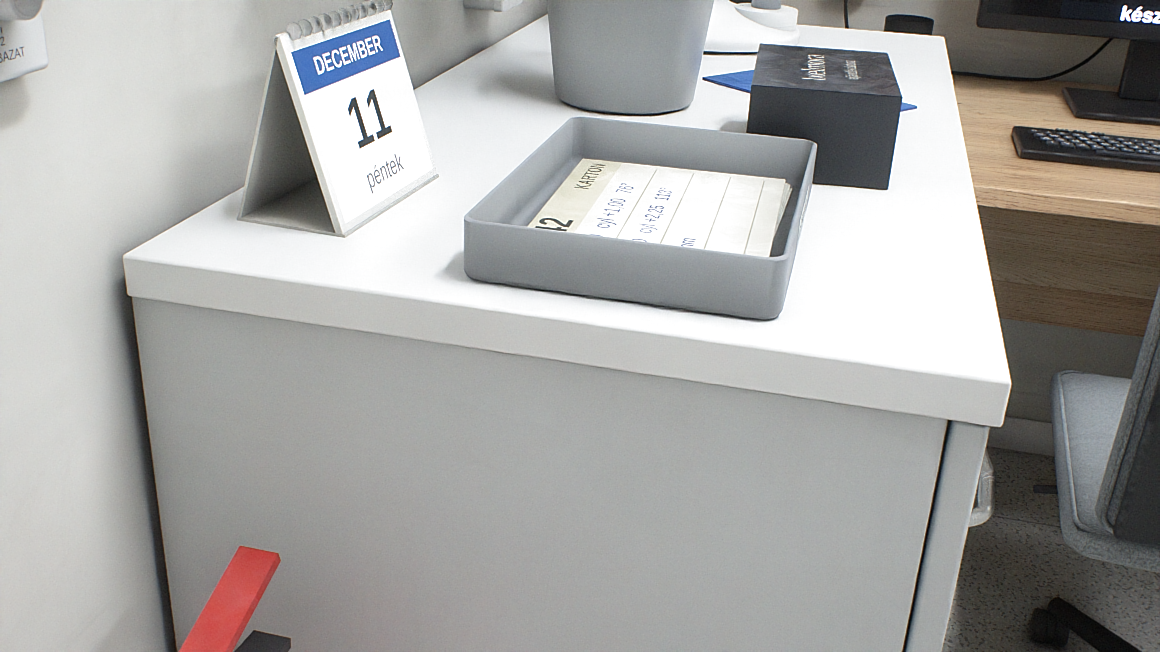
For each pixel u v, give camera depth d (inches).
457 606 26.50
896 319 23.31
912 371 21.34
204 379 25.77
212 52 27.84
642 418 23.34
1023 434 90.69
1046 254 82.77
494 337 23.29
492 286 24.04
